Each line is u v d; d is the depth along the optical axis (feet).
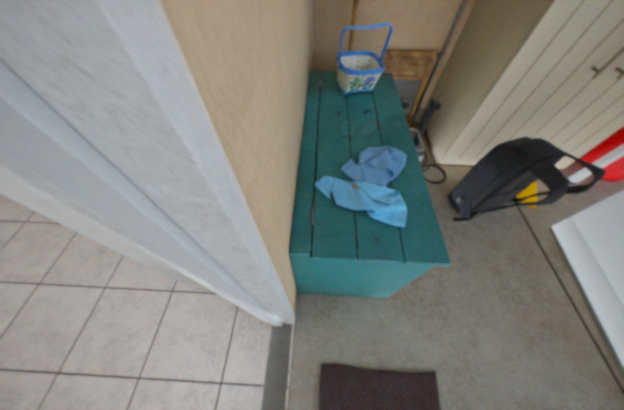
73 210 1.495
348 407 2.409
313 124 2.747
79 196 0.425
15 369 2.592
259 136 0.787
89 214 0.565
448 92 4.112
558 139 3.694
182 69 0.332
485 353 2.716
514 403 2.458
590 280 3.046
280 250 1.398
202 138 0.397
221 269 0.881
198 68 0.380
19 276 3.185
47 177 0.378
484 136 3.715
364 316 2.934
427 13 3.635
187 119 0.350
